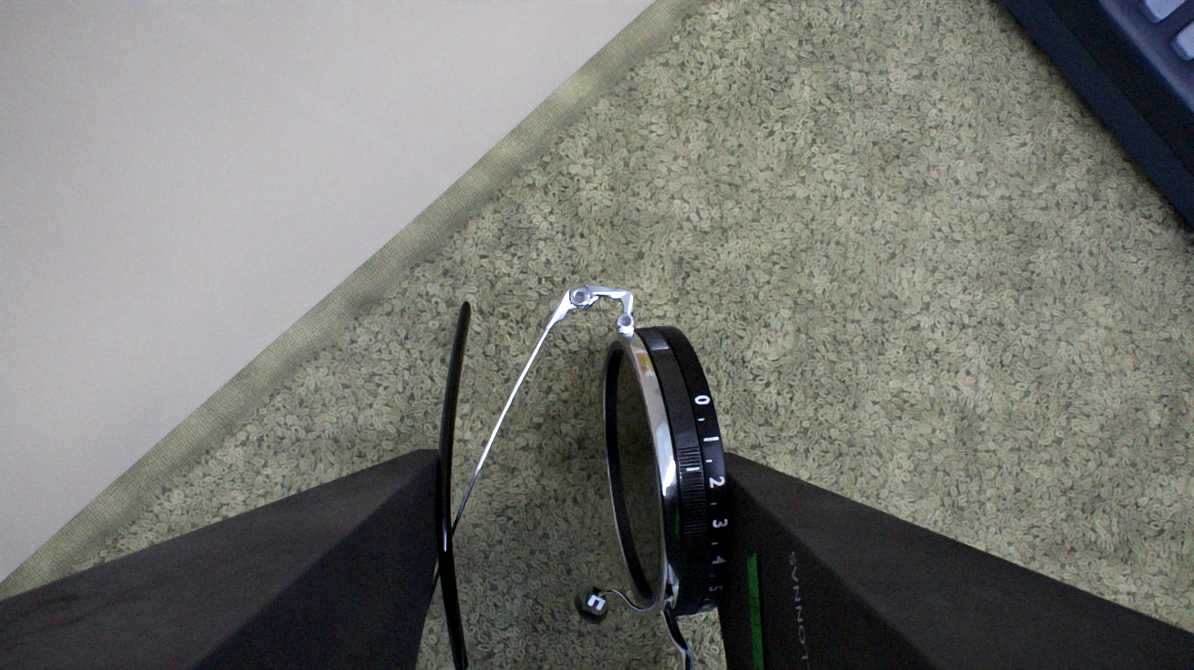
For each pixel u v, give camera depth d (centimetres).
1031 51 17.0
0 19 16.1
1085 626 5.4
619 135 16.3
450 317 15.7
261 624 5.5
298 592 6.2
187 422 15.2
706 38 16.6
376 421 15.5
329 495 9.2
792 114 16.6
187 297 15.9
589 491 15.6
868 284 16.3
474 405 15.6
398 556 9.7
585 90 16.3
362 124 16.4
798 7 16.8
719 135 16.4
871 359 16.2
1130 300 16.6
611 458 15.3
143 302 15.8
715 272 16.1
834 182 16.5
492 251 15.9
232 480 15.2
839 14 16.8
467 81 16.6
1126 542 16.2
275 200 16.2
